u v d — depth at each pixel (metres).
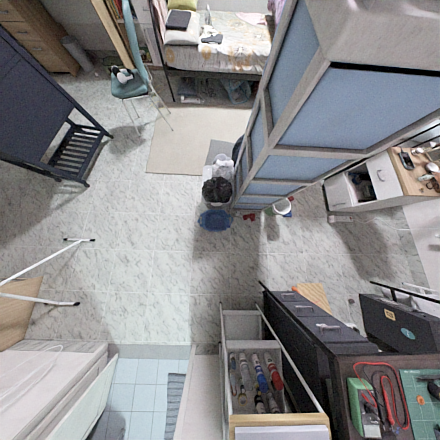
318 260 1.156
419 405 0.350
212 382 0.719
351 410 0.341
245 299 1.060
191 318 1.014
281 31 0.295
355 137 0.315
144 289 1.056
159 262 1.113
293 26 0.271
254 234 1.199
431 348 0.696
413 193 0.710
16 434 0.496
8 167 1.301
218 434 0.524
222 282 1.088
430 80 0.192
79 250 1.117
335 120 0.270
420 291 1.018
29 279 0.970
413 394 0.356
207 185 0.799
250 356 0.643
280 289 1.086
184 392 0.661
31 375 0.714
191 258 1.130
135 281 1.069
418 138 0.856
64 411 0.646
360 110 0.246
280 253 1.163
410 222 1.169
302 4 0.241
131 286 1.059
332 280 1.115
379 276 1.134
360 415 0.323
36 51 1.443
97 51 1.707
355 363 0.373
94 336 0.962
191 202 1.260
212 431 0.532
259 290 1.080
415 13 0.133
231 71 1.274
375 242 1.213
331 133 0.306
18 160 0.855
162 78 1.698
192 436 0.516
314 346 0.494
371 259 1.171
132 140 1.427
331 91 0.215
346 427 0.342
